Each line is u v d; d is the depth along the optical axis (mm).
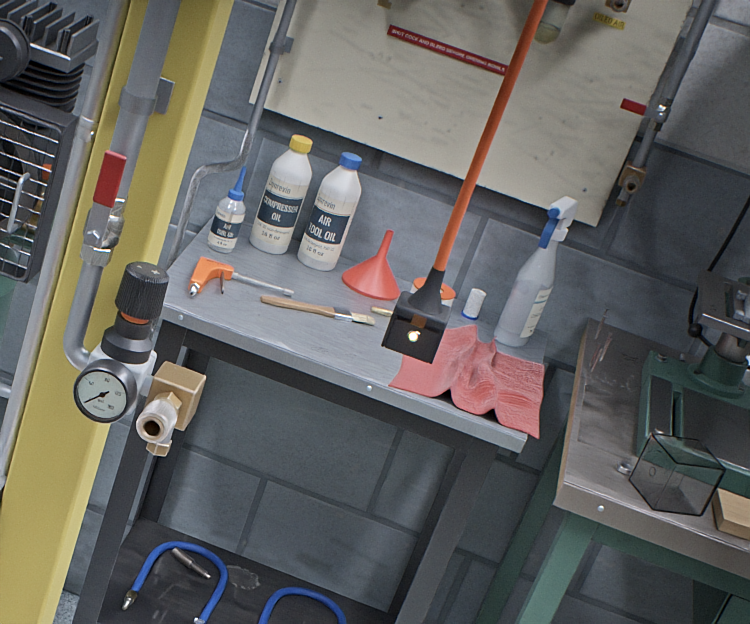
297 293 2707
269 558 3215
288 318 2613
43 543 1389
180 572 3072
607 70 2623
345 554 3166
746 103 2619
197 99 1212
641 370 2685
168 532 3177
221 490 3179
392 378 2528
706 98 2631
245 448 3124
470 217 2817
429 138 2746
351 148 2819
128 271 1215
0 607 1430
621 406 2540
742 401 2591
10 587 1417
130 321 1233
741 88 2611
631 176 2627
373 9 2679
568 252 2797
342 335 2614
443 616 3170
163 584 3024
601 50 2612
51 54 2470
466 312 2813
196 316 2532
